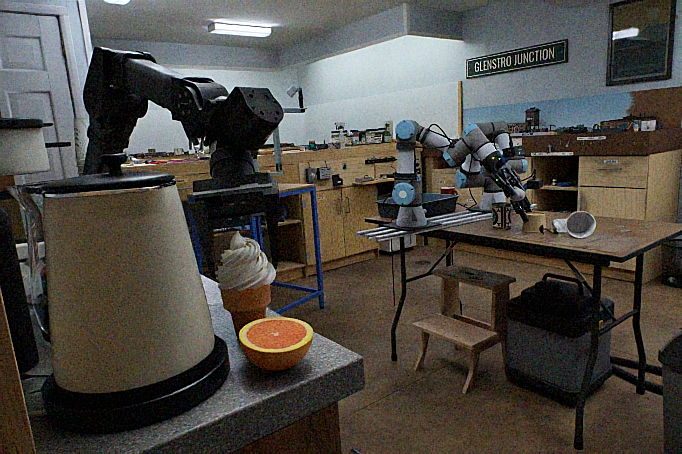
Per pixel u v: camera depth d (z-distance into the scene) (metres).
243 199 0.609
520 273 3.749
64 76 2.989
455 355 2.464
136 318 0.426
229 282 0.570
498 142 2.063
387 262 4.321
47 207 0.423
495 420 1.898
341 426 1.925
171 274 0.447
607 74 3.778
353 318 3.052
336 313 3.157
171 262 0.448
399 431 1.868
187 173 3.282
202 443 0.425
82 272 0.415
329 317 3.095
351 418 1.975
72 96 3.026
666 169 3.336
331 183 4.041
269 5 4.092
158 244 0.436
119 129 0.839
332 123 6.737
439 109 5.174
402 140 1.809
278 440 0.475
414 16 4.381
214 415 0.437
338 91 6.542
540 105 4.271
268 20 4.600
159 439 0.407
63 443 0.410
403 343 2.644
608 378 2.151
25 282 0.745
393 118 5.756
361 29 4.821
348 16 4.648
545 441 1.753
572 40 3.965
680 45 3.383
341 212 4.124
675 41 3.403
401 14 4.365
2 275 0.522
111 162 0.443
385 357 2.492
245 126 0.616
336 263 4.243
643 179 3.170
